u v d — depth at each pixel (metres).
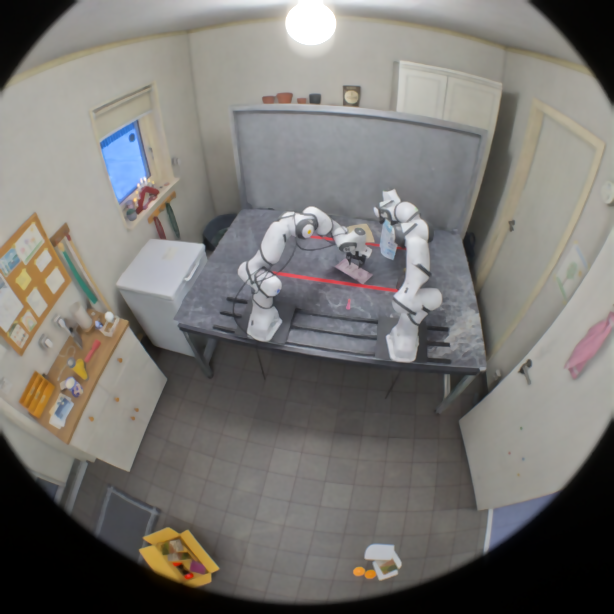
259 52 2.355
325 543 1.345
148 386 1.960
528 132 1.704
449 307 1.833
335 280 2.040
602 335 0.718
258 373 2.389
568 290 1.252
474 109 1.832
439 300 1.386
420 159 2.100
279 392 2.262
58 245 1.432
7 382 0.998
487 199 2.619
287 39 2.233
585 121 1.002
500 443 1.352
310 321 1.798
